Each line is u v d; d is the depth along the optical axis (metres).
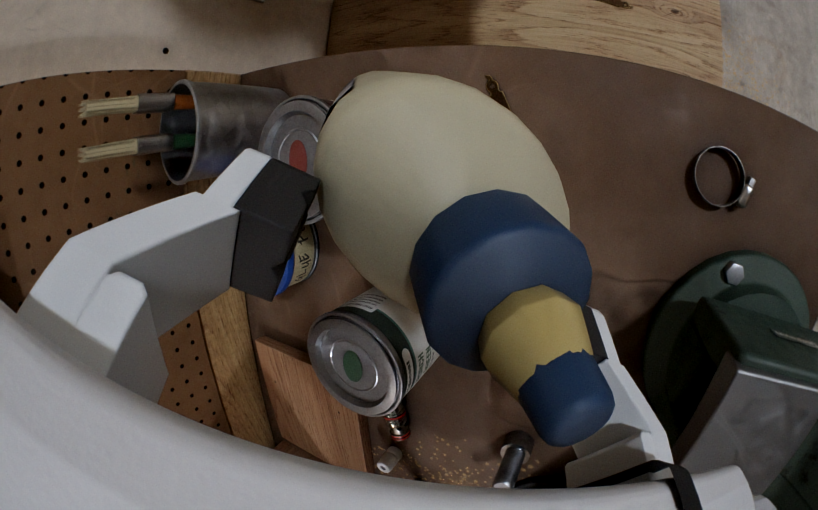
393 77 0.056
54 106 0.146
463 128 0.053
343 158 0.054
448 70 0.243
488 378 0.307
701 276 0.190
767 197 0.159
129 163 0.246
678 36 0.267
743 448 0.108
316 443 0.450
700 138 0.175
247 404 0.484
